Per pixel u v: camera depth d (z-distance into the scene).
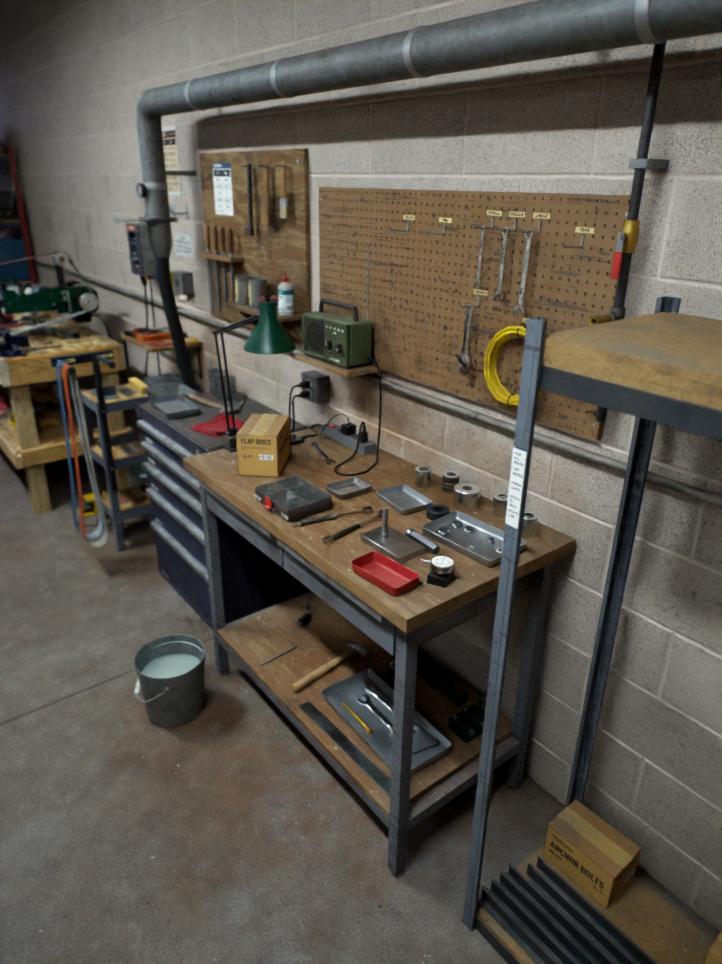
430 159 1.912
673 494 1.567
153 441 2.923
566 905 1.730
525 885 1.779
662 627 1.675
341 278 2.327
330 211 2.288
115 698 2.510
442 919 1.773
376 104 2.030
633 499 1.563
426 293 2.017
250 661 2.375
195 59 2.800
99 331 4.664
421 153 1.933
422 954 1.692
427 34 1.522
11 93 4.987
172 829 2.009
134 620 2.953
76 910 1.784
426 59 1.541
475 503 1.951
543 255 1.663
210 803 2.094
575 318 1.634
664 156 1.404
